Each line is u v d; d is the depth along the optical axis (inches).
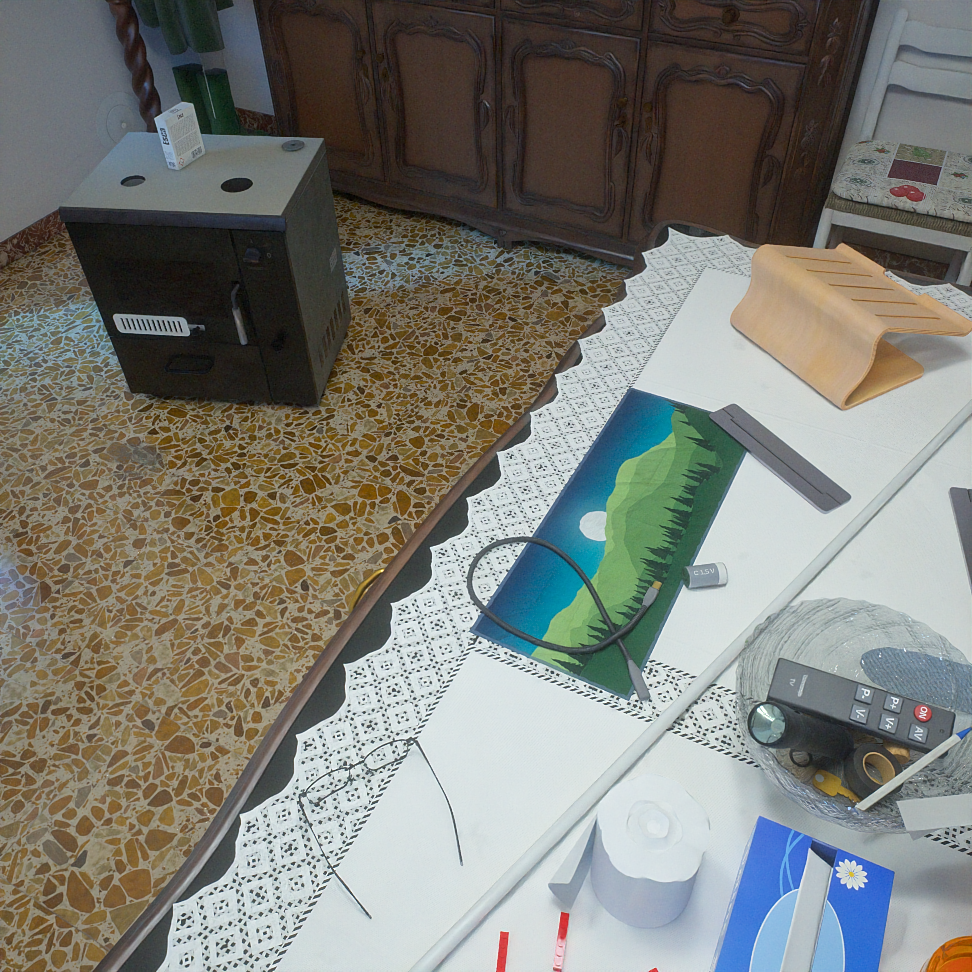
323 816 35.64
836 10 87.93
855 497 47.27
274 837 35.15
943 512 46.38
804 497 47.14
